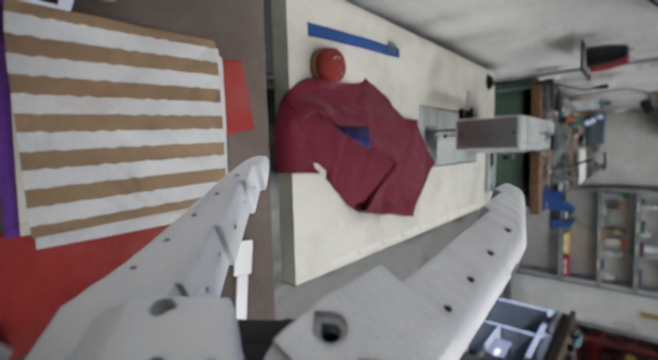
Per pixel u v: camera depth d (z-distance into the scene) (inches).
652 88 87.49
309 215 26.78
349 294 2.35
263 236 17.51
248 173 4.44
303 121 25.81
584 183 155.47
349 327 2.13
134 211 12.78
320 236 27.79
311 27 26.32
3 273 10.29
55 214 11.04
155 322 2.25
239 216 4.25
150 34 13.06
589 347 224.92
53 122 10.94
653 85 82.85
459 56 48.04
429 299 2.82
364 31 31.42
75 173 11.43
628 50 39.76
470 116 37.30
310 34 26.26
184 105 14.05
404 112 37.20
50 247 11.10
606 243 148.37
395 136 35.30
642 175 142.76
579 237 158.11
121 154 12.43
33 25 10.29
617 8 34.65
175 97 13.77
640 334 146.79
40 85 10.66
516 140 33.94
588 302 157.68
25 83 10.39
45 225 10.86
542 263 168.44
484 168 57.27
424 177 40.78
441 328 2.22
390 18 35.69
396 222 36.60
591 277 156.30
